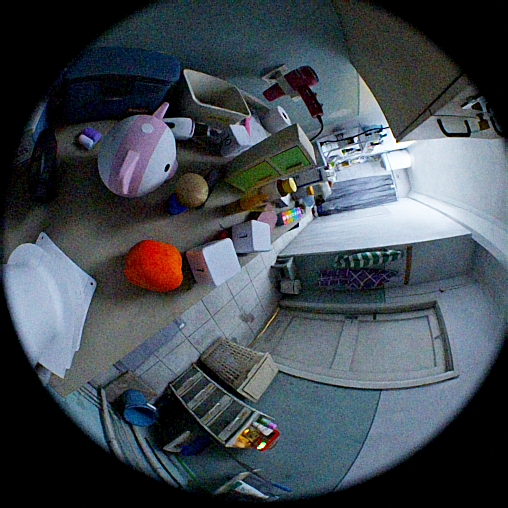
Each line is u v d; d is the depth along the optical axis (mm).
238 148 330
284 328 1595
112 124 126
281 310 1936
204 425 358
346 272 1559
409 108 130
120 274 156
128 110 129
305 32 117
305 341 1319
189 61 171
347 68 262
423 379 282
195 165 287
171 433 327
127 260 142
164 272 157
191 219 273
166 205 216
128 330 144
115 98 78
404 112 158
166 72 105
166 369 715
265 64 263
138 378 511
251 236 309
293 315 1762
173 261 176
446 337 393
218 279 230
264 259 1870
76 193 97
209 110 231
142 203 196
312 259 1840
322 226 2758
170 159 153
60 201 73
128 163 97
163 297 207
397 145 1769
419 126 137
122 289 154
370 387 518
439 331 522
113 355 106
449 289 701
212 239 308
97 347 89
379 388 469
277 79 302
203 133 242
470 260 546
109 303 131
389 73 102
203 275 231
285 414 570
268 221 425
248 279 1603
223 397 576
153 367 644
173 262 175
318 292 1904
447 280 806
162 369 691
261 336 1575
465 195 598
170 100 219
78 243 103
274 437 350
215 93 288
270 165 296
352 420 344
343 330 1240
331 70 292
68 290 56
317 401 607
